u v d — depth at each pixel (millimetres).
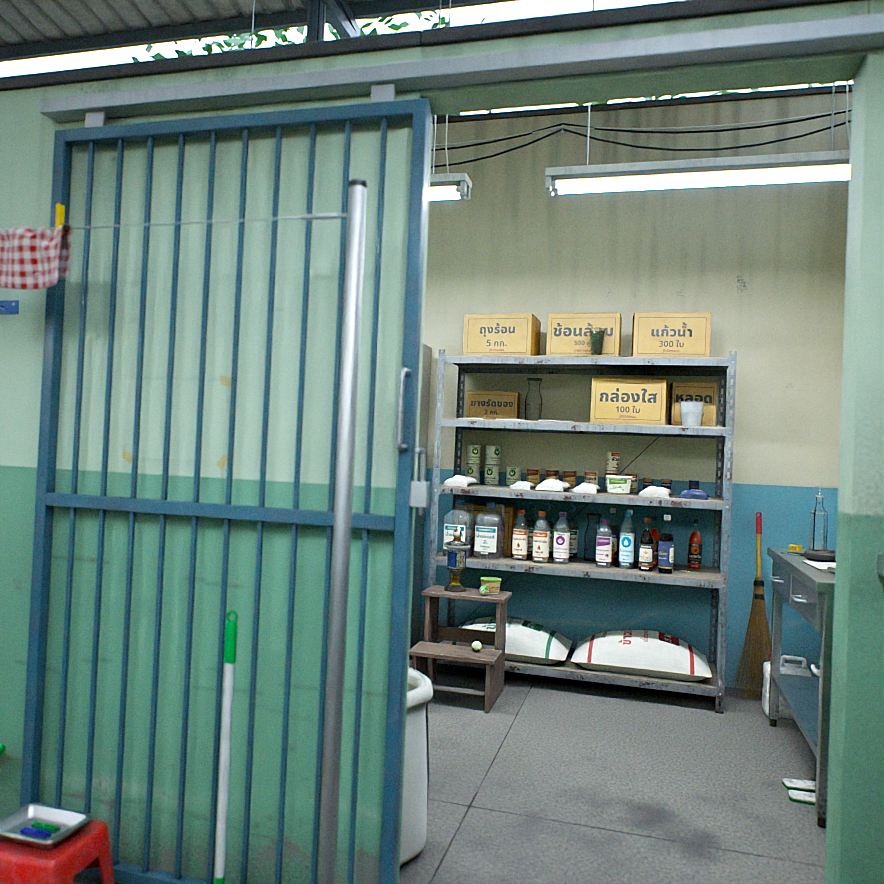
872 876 1562
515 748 3073
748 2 1661
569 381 4336
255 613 1897
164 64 2057
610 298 4287
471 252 4511
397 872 1940
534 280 4405
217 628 1981
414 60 1878
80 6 5470
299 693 1914
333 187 1927
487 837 2346
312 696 1905
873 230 1594
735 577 4071
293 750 1915
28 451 2157
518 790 2687
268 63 1986
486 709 3473
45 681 2121
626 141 4286
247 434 1973
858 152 1647
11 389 2179
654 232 4232
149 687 2031
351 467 1618
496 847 2288
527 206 4428
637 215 4259
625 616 4218
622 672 3787
